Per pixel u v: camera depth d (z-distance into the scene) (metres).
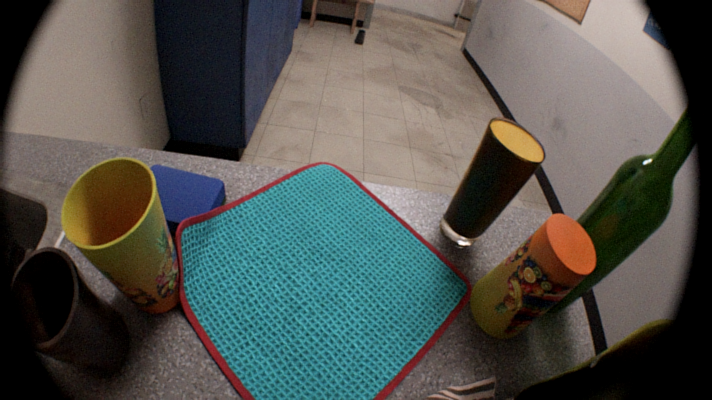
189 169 0.360
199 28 1.087
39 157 0.310
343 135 1.960
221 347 0.230
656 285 0.872
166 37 1.099
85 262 0.242
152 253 0.184
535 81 2.160
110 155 0.347
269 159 1.700
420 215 0.379
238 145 1.557
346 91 2.348
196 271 0.267
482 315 0.283
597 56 1.410
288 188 0.366
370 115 2.174
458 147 2.125
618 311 1.089
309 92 2.247
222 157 1.619
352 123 2.067
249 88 1.394
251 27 1.164
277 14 1.584
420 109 2.377
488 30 2.994
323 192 0.372
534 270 0.225
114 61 0.860
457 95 2.720
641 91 1.064
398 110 2.297
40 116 0.538
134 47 0.965
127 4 0.804
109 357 0.171
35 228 0.310
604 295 1.230
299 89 2.254
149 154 0.363
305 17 3.473
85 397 0.153
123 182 0.203
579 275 0.196
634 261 1.065
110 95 0.897
